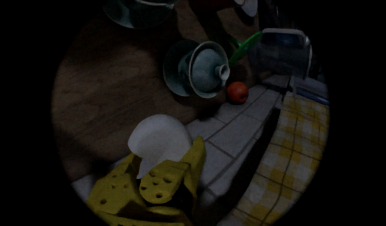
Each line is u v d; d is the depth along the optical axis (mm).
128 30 123
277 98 365
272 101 342
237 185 130
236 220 56
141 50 152
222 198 118
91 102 128
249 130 232
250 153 177
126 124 182
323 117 114
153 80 188
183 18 168
